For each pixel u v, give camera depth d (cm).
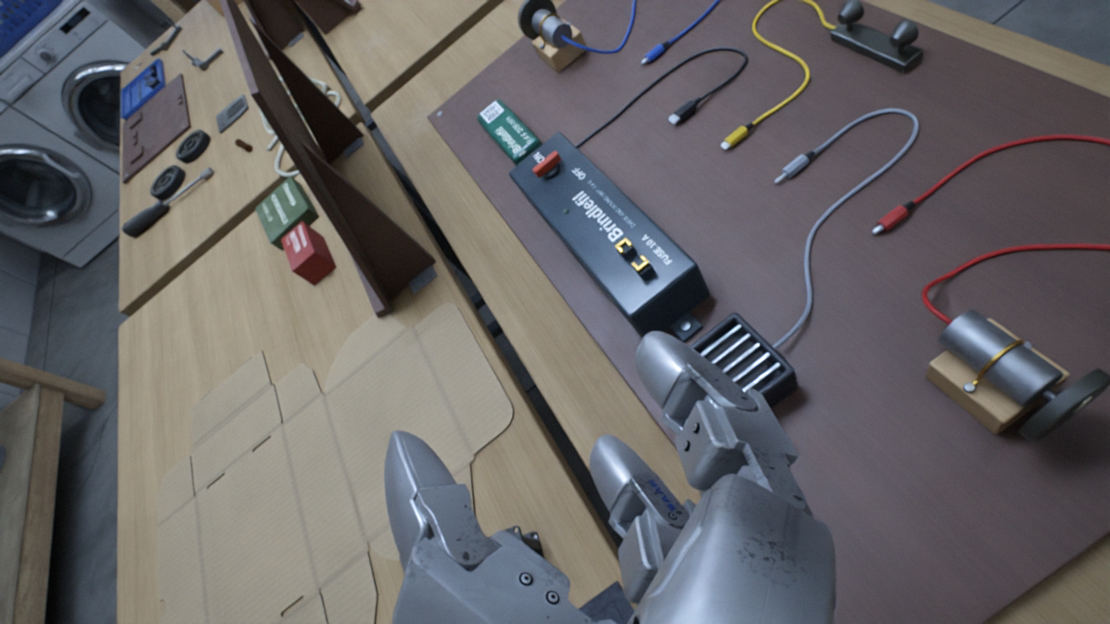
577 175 62.8
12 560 180.0
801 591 12.7
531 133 75.6
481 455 60.4
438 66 100.5
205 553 70.5
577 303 62.7
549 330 64.1
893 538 41.2
